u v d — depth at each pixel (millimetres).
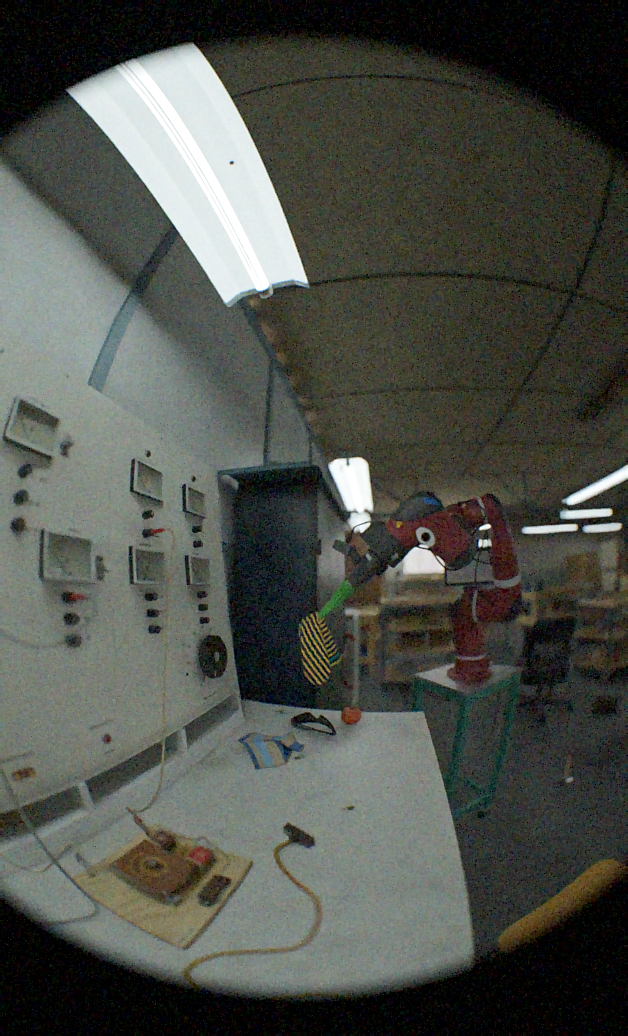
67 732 275
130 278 639
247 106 299
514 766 1132
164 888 124
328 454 3878
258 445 1708
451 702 2440
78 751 275
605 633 1980
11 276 272
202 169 304
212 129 212
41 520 344
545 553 6985
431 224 884
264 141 504
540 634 1776
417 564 8128
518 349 1631
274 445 1988
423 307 1471
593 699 1482
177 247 822
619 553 4274
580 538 6671
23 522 296
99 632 412
